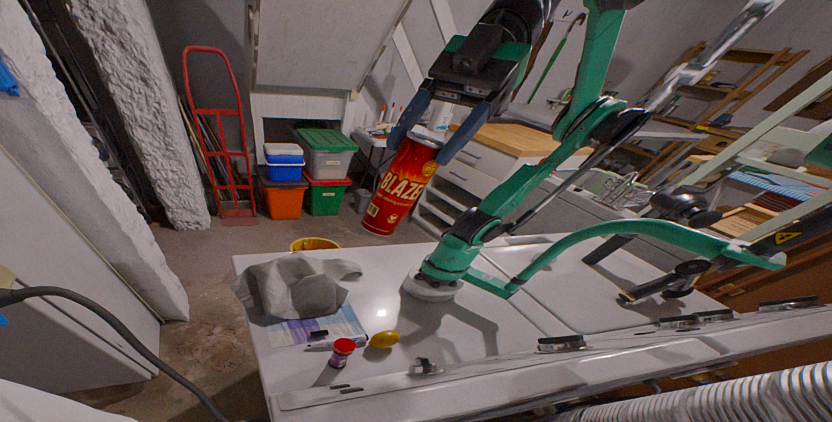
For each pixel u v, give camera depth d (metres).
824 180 0.802
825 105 2.518
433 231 2.442
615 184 1.248
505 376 0.332
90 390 1.360
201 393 0.254
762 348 0.422
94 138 1.800
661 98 2.131
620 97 3.404
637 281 0.779
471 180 1.934
